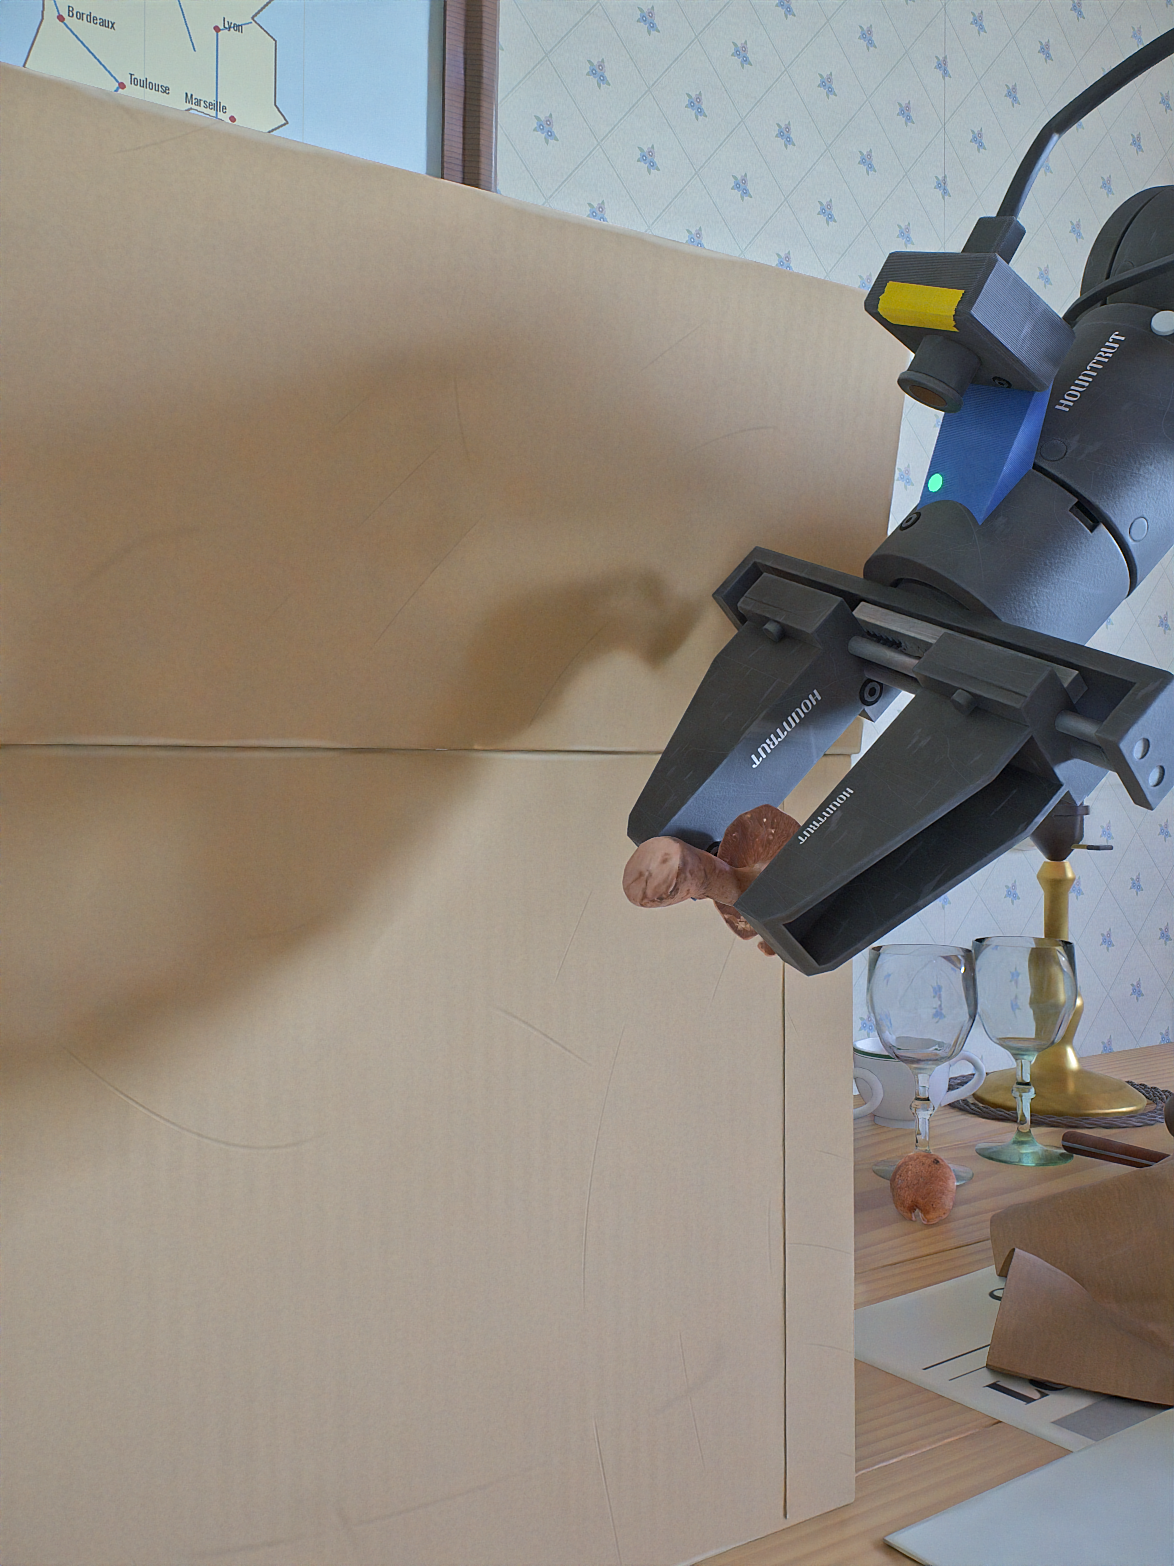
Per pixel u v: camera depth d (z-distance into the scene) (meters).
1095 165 1.339
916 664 0.349
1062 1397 0.580
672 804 0.379
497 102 0.957
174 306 0.343
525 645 0.412
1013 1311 0.616
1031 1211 0.738
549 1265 0.427
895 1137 0.998
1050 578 0.353
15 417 0.328
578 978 0.433
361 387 0.372
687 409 0.429
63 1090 0.349
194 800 0.367
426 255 0.375
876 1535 0.475
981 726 0.334
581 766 0.434
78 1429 0.351
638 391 0.418
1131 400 0.359
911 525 0.369
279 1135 0.380
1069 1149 0.942
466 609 0.399
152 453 0.345
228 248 0.347
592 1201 0.435
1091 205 1.336
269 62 0.883
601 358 0.409
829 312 0.452
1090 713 0.344
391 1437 0.398
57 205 0.325
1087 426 0.358
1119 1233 0.703
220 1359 0.371
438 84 0.947
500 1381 0.417
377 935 0.396
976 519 0.357
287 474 0.365
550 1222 0.427
